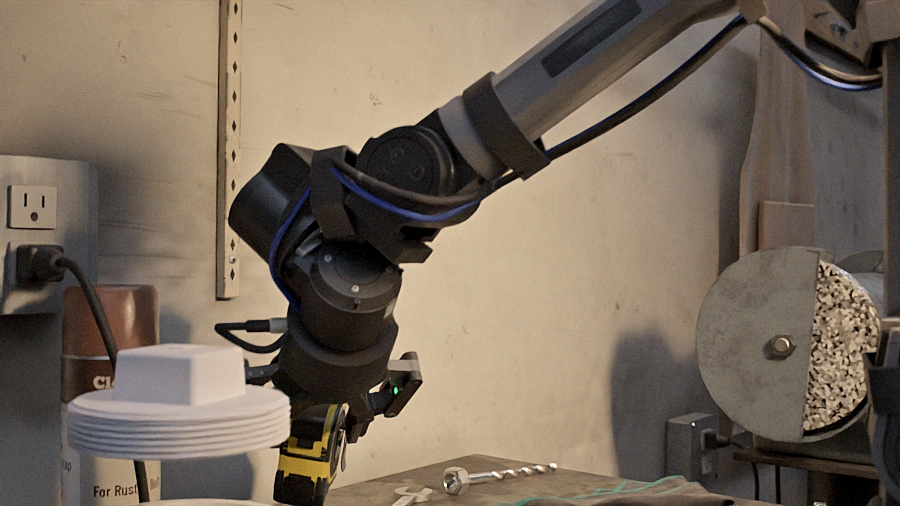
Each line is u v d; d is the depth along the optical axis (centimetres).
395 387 71.3
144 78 77.9
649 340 145.4
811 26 197.1
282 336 61.6
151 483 63.6
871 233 236.8
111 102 75.6
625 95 139.5
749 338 110.1
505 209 116.6
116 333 61.8
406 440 102.8
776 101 167.9
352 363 61.1
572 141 55.7
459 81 109.7
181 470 80.7
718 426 154.7
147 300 63.4
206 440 43.7
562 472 100.5
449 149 55.5
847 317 104.5
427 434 105.5
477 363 112.4
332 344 60.4
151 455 43.1
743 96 173.4
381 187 54.7
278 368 66.6
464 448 110.5
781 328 107.7
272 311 88.5
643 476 144.2
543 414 123.1
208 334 82.9
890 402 44.8
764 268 109.1
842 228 218.5
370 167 55.9
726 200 167.5
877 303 114.0
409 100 103.1
